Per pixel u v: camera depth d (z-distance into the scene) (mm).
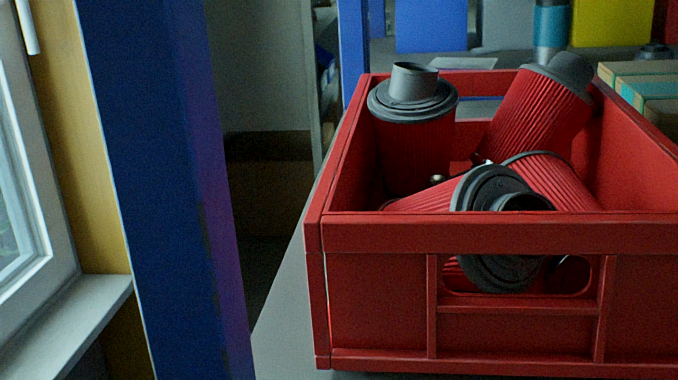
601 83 633
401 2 1306
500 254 382
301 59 1772
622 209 543
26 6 1028
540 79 597
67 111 1172
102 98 253
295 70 1786
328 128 2321
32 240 1173
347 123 558
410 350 416
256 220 2117
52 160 1221
